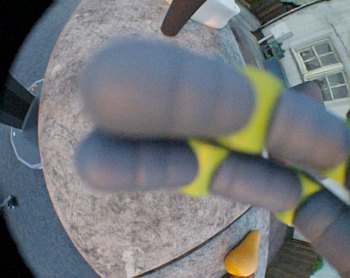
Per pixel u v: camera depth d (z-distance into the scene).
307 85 0.107
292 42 2.073
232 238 0.207
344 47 1.032
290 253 2.716
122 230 0.101
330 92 1.885
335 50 1.289
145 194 0.123
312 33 1.507
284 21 1.769
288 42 2.160
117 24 0.087
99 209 0.089
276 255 2.881
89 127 0.089
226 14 0.160
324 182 2.566
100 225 0.086
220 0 0.127
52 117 0.058
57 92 0.058
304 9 1.211
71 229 0.062
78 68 0.070
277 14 3.639
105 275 0.068
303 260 2.187
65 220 0.059
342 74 1.452
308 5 1.013
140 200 0.119
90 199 0.085
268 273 2.297
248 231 0.241
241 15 2.585
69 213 0.065
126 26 0.097
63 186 0.066
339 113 1.793
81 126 0.083
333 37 1.122
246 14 2.968
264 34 2.571
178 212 0.146
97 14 0.059
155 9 0.119
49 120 0.055
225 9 0.143
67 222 0.061
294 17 1.593
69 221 0.063
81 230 0.070
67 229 0.059
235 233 0.213
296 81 2.473
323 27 1.169
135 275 0.098
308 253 2.336
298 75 2.366
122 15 0.087
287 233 3.437
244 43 2.215
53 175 0.059
